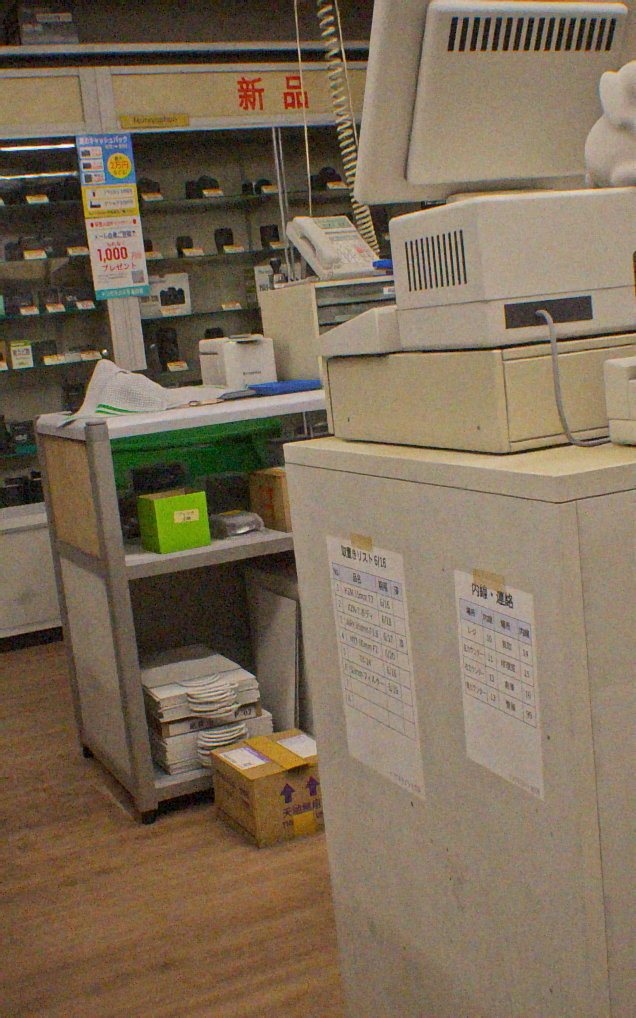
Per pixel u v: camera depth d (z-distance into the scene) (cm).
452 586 133.1
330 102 496.3
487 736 131.2
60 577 326.7
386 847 159.9
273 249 502.9
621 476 115.3
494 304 126.7
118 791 307.9
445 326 134.6
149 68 464.4
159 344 493.9
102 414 282.2
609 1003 121.2
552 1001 127.5
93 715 319.0
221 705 285.0
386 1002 168.2
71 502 302.5
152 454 372.4
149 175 511.7
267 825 265.0
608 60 142.2
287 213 495.4
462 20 131.9
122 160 463.3
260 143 529.9
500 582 124.0
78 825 288.6
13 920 243.1
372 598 151.8
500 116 140.3
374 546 149.0
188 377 527.2
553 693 118.3
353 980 178.1
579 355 131.9
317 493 162.0
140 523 292.2
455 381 135.1
